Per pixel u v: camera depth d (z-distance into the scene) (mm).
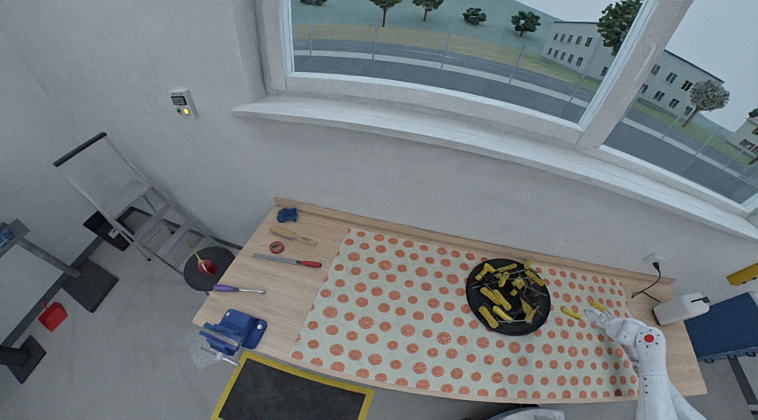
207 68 680
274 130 855
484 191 848
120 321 1306
